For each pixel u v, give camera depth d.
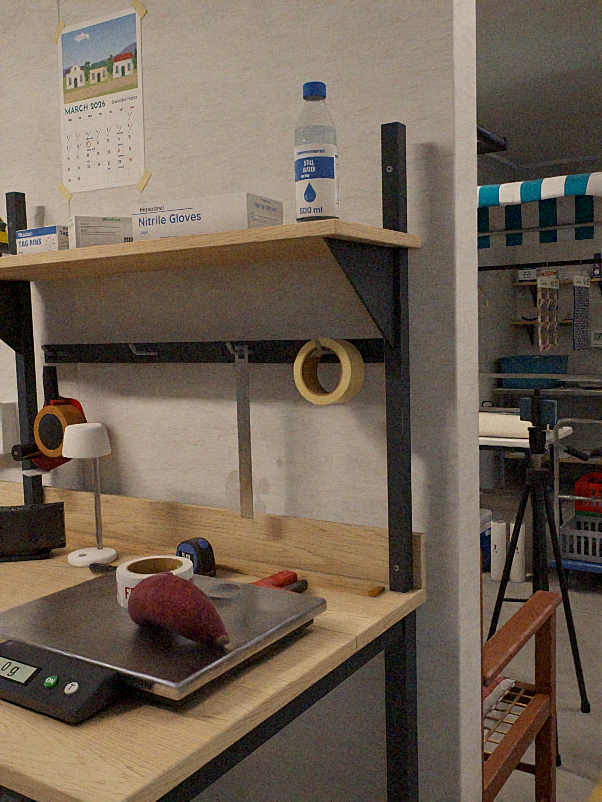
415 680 1.295
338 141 1.331
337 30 1.313
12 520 1.496
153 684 0.880
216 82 1.456
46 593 1.315
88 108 1.636
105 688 0.892
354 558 1.347
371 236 1.106
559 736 2.495
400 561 1.266
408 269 1.284
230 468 1.522
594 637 3.268
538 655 1.869
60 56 1.666
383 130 1.214
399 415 1.243
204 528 1.524
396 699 1.279
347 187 1.330
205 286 1.514
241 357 1.423
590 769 2.307
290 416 1.435
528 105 4.768
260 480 1.485
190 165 1.507
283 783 1.522
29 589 1.338
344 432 1.377
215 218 1.209
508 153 6.098
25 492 1.759
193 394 1.555
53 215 1.724
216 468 1.541
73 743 0.829
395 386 1.242
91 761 0.793
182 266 1.461
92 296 1.682
